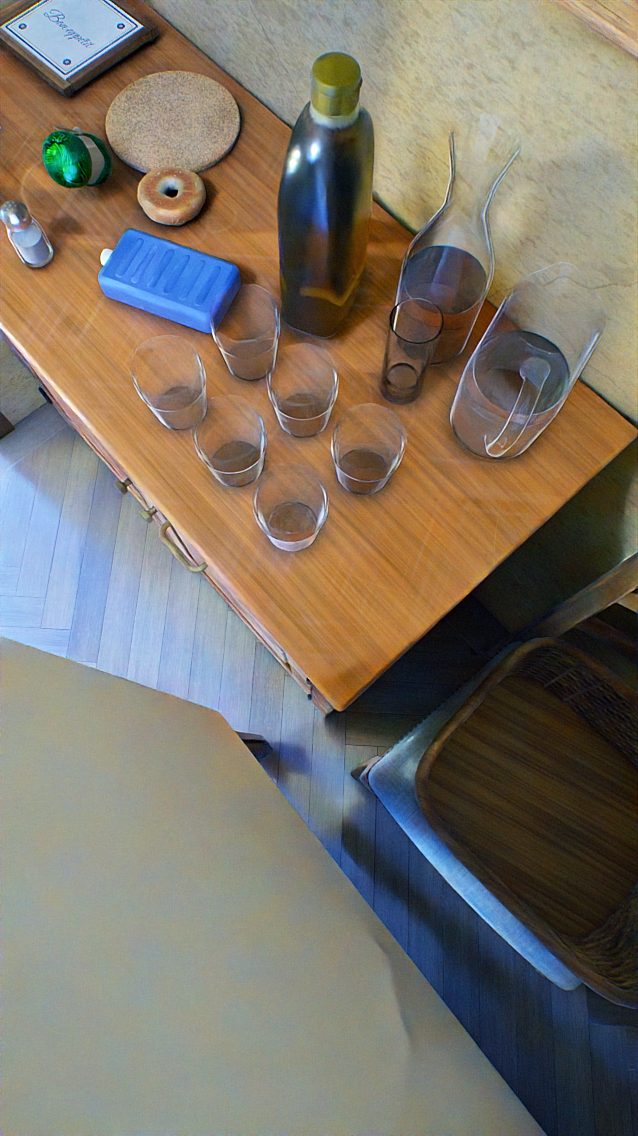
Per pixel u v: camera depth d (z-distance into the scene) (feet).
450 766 3.306
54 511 5.374
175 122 2.844
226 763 1.566
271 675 4.992
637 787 3.285
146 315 2.586
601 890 3.141
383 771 3.364
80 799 0.568
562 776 3.297
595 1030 4.318
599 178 1.946
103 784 0.651
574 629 4.160
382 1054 0.883
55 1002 0.337
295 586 2.262
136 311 2.591
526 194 2.191
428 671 5.011
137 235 2.564
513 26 1.840
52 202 2.749
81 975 0.376
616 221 1.997
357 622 2.226
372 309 2.604
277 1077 0.520
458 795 3.264
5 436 5.575
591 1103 4.198
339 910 1.495
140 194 2.649
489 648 4.436
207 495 2.360
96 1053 0.338
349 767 4.798
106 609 5.135
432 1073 1.099
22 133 2.861
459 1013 4.340
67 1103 0.294
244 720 4.891
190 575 5.222
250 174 2.803
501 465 2.405
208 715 1.970
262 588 2.259
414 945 4.458
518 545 2.323
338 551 2.301
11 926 0.350
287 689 4.961
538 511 2.352
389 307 2.607
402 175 2.598
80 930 0.411
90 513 5.377
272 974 0.701
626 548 3.115
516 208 2.263
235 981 0.588
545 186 2.112
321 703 3.993
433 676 5.000
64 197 2.758
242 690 4.956
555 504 2.361
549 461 2.412
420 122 2.341
